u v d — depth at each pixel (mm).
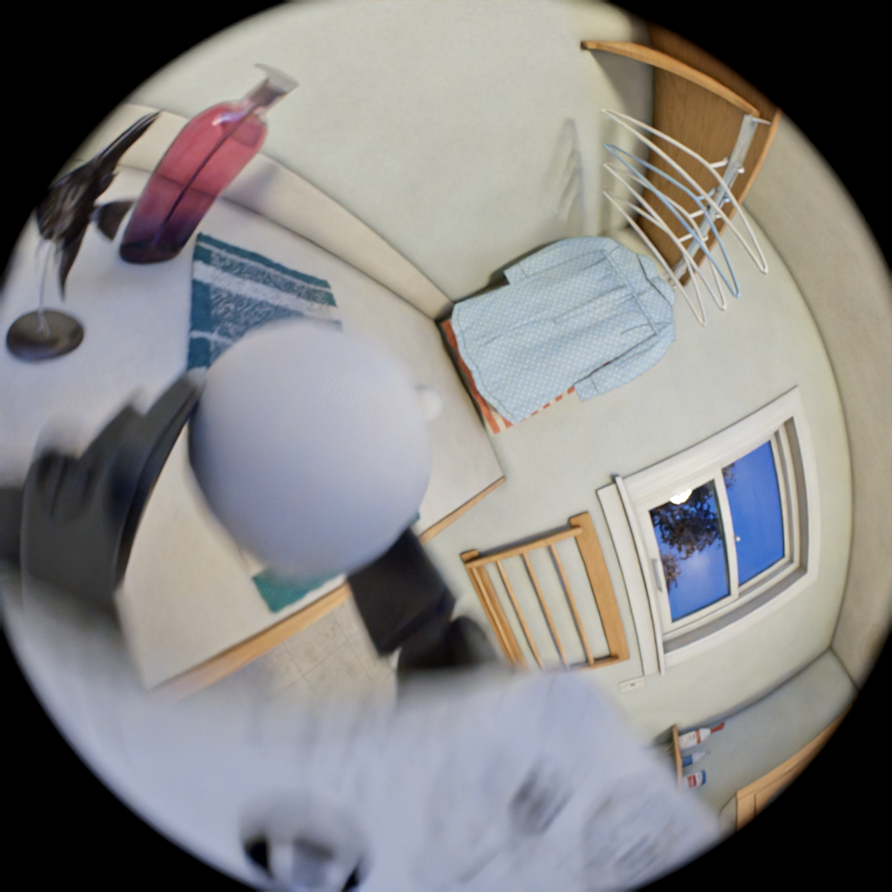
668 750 667
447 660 66
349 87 180
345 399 53
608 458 880
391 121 279
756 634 607
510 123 325
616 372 694
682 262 542
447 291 920
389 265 667
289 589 221
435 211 551
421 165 404
